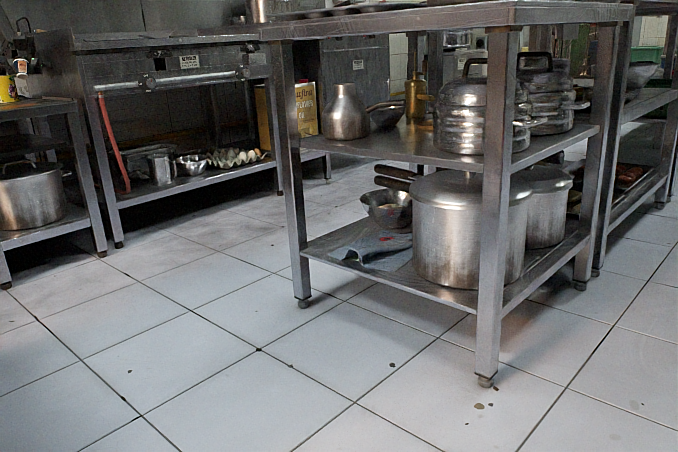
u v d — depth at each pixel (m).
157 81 2.040
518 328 1.379
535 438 1.004
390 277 1.282
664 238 1.891
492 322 1.084
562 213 1.384
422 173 1.857
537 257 1.344
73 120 1.839
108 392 1.216
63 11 2.405
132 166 2.489
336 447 1.013
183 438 1.059
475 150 1.102
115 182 2.382
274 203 2.575
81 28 2.478
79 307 1.635
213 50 2.238
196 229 2.276
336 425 1.071
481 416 1.071
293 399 1.157
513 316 1.438
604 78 1.336
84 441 1.064
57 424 1.118
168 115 2.899
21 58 1.889
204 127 3.019
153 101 2.819
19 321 1.568
